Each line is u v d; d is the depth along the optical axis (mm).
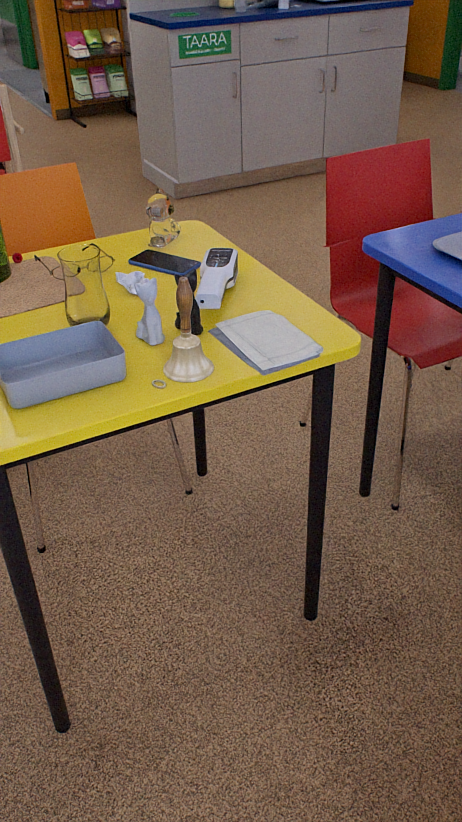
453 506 1967
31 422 1065
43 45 5521
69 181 1895
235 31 3741
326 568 1796
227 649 1608
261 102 4002
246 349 1208
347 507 1976
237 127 4012
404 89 6369
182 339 1135
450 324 1886
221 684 1536
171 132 3908
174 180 4061
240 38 3771
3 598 1748
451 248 1545
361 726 1448
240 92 3926
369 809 1315
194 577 1785
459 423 2278
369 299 2018
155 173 4295
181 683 1541
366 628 1644
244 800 1335
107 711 1492
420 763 1383
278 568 1801
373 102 4327
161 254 1548
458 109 5701
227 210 3948
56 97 5704
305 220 3788
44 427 1054
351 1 4106
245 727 1454
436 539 1867
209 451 2198
